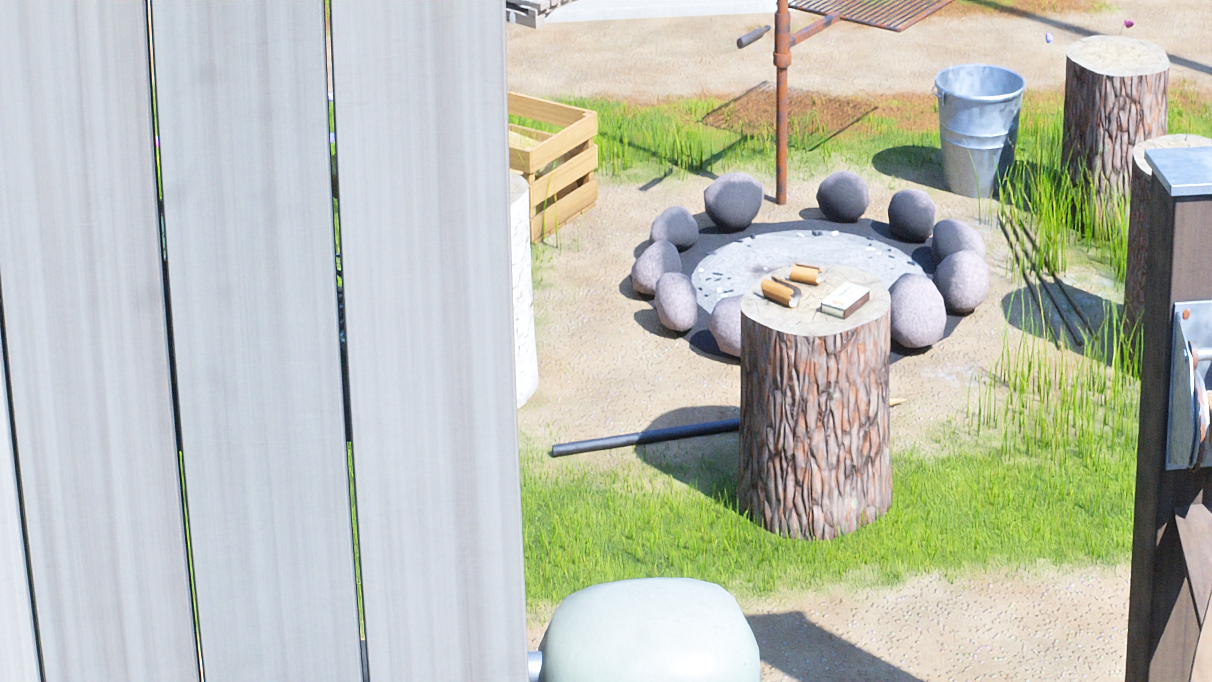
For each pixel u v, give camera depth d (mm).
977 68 6652
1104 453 5172
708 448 5100
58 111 1265
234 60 1286
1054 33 7925
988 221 6336
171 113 1284
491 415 1389
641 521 4792
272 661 1398
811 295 4821
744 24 7863
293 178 1315
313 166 1317
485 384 1382
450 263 1355
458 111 1330
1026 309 5853
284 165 1312
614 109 7047
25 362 1301
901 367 5518
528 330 5249
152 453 1339
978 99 6396
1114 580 4676
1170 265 3530
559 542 4693
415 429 1379
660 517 4812
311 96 1304
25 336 1297
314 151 1314
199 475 1351
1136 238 5473
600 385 5350
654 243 5807
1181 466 3624
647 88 7233
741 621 1762
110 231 1294
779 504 4757
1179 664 3736
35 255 1285
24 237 1280
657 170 6600
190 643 1381
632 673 1696
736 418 5237
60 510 1333
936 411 5319
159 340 1321
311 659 1404
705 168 6631
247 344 1336
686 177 6561
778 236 6158
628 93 7184
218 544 1367
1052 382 5484
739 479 4842
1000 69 6637
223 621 1382
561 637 1718
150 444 1337
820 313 4743
